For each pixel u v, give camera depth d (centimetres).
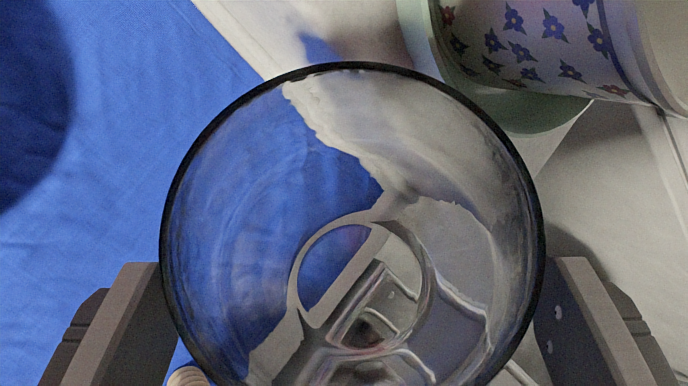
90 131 23.8
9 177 22.4
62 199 23.8
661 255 45.9
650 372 8.0
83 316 9.8
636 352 8.4
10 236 22.9
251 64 27.1
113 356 8.5
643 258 48.8
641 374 8.0
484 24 19.4
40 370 24.7
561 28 16.7
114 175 24.8
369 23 21.8
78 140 23.6
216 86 26.3
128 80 24.2
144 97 24.7
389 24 22.3
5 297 23.2
